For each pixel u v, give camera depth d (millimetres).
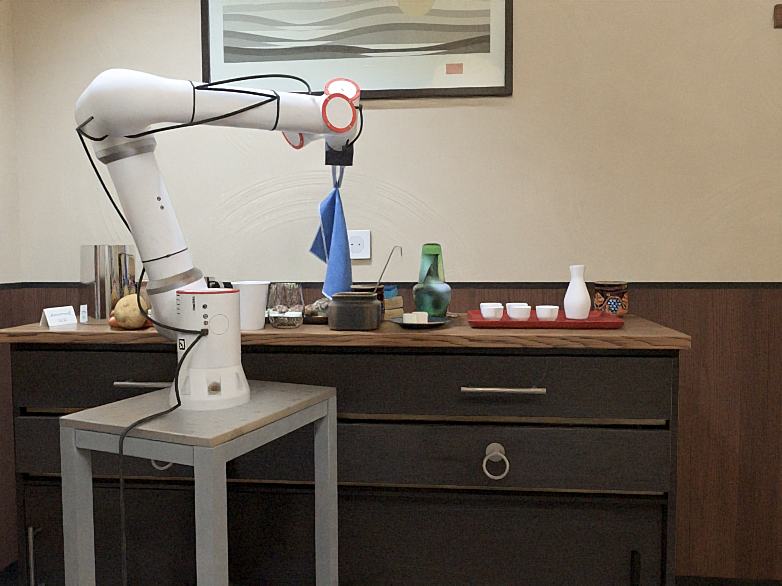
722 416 1871
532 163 1880
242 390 1235
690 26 1817
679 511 1898
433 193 1912
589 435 1451
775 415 1857
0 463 1956
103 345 1572
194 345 1198
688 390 1876
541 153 1876
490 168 1892
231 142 1961
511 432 1468
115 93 1131
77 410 1614
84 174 2011
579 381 1447
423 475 1493
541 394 1456
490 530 1534
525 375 1457
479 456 1478
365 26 1894
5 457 1978
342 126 1342
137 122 1162
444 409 1479
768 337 1846
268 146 1951
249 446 1106
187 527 1581
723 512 1886
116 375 1550
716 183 1835
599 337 1419
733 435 1871
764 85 1808
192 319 1196
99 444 1111
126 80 1135
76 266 2031
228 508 1568
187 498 1576
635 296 1874
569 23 1848
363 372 1492
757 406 1860
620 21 1834
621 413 1442
